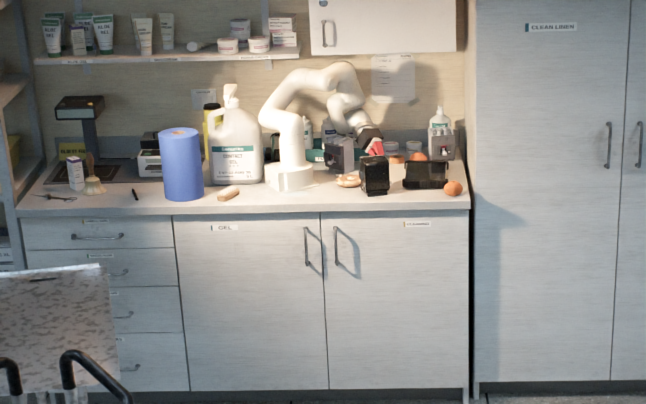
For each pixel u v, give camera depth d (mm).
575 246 4268
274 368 4456
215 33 4559
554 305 4365
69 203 4233
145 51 4385
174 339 4418
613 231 4241
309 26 4538
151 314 4379
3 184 4307
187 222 4227
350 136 4547
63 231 4254
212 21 4541
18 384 2920
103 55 4419
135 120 4708
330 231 4227
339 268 4284
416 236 4226
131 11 4533
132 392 4596
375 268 4280
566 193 4188
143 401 4611
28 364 3115
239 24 4434
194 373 4474
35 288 3553
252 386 4490
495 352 4450
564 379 4488
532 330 4408
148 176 4447
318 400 4589
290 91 4338
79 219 4234
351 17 4257
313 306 4348
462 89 4621
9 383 2917
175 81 4639
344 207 4161
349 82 4336
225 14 4528
